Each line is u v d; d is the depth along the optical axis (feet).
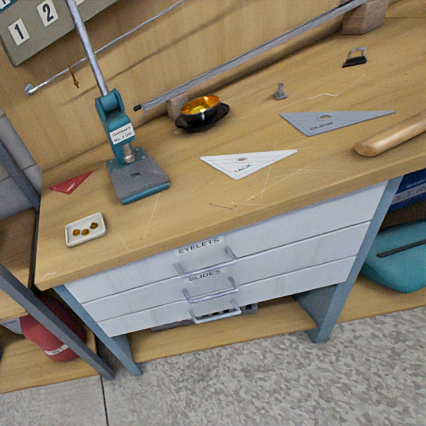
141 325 2.404
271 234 1.620
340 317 2.622
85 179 2.624
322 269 1.873
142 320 2.340
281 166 1.566
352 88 1.751
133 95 2.697
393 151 1.300
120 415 3.278
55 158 3.167
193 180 1.849
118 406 3.358
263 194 1.484
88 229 1.994
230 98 2.409
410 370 2.443
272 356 2.987
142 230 1.736
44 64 2.495
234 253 1.737
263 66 2.544
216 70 2.334
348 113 1.601
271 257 1.772
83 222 2.088
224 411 2.849
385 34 1.996
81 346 2.918
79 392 3.708
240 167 1.709
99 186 2.399
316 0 2.212
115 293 2.064
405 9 2.104
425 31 1.809
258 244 1.681
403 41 1.843
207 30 2.338
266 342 3.104
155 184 1.921
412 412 2.273
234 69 2.552
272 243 1.677
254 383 2.895
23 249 3.026
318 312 2.559
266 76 2.385
